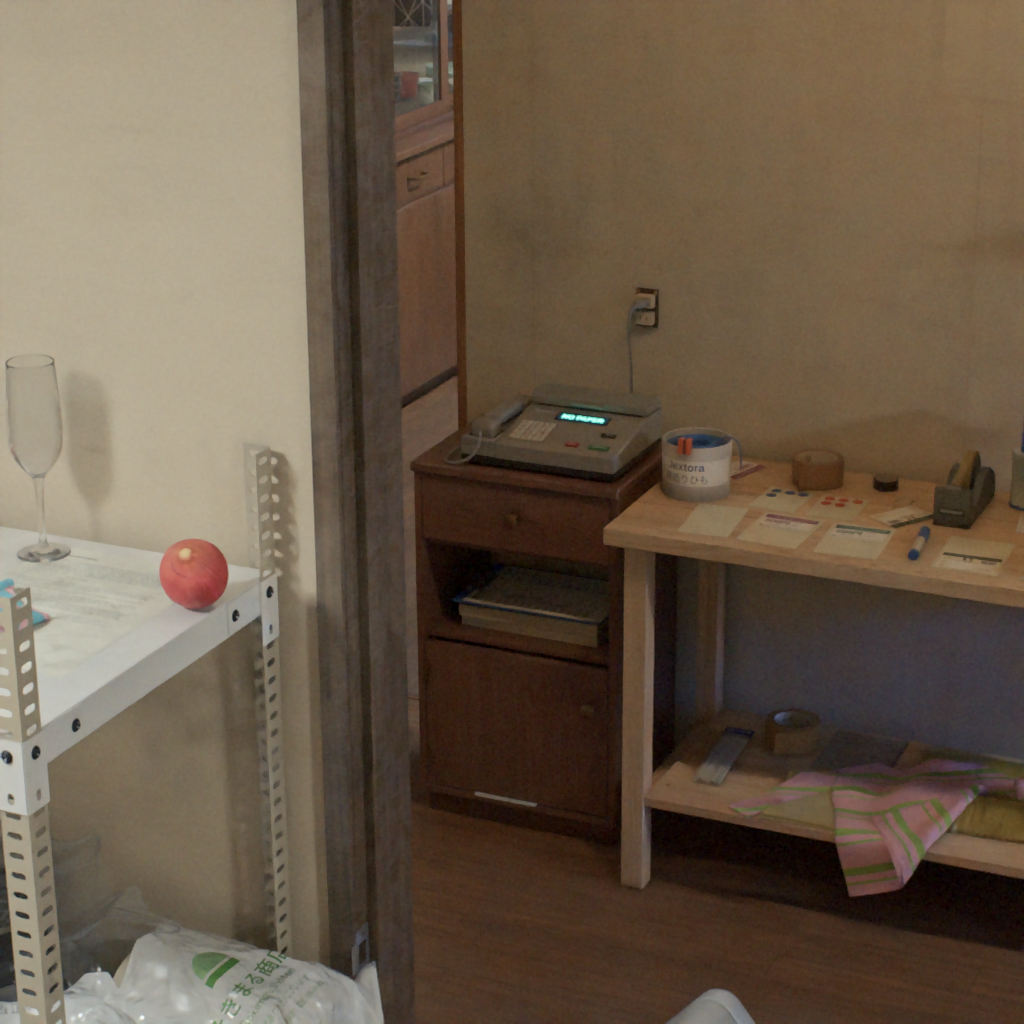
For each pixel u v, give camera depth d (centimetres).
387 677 267.4
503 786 502.9
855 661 498.7
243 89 241.9
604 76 481.7
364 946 271.8
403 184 755.6
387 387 257.7
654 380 498.1
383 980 274.6
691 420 497.4
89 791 279.7
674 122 478.5
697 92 474.5
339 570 253.7
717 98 473.1
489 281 507.0
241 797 270.4
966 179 457.2
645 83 478.5
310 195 241.0
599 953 457.4
